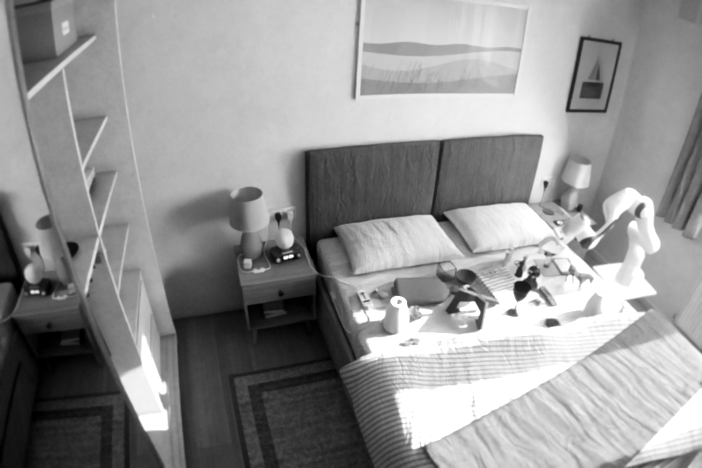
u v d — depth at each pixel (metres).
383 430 1.693
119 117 1.890
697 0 2.306
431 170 2.847
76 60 1.682
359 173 2.683
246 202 2.373
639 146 3.100
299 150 2.566
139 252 2.281
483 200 3.117
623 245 3.394
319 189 2.657
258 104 2.344
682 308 2.844
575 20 2.672
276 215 2.701
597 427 1.610
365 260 2.480
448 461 1.501
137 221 2.188
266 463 2.071
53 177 1.379
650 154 3.008
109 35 1.685
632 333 2.069
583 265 2.692
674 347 1.978
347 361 2.255
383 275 2.526
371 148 2.626
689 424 1.569
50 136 1.306
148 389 2.042
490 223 2.809
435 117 2.740
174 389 2.302
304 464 2.088
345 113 2.538
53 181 1.386
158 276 2.397
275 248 2.634
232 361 2.628
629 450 1.497
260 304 2.820
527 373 1.882
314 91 2.409
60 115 1.286
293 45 2.237
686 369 1.847
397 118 2.661
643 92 2.965
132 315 2.035
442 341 2.023
